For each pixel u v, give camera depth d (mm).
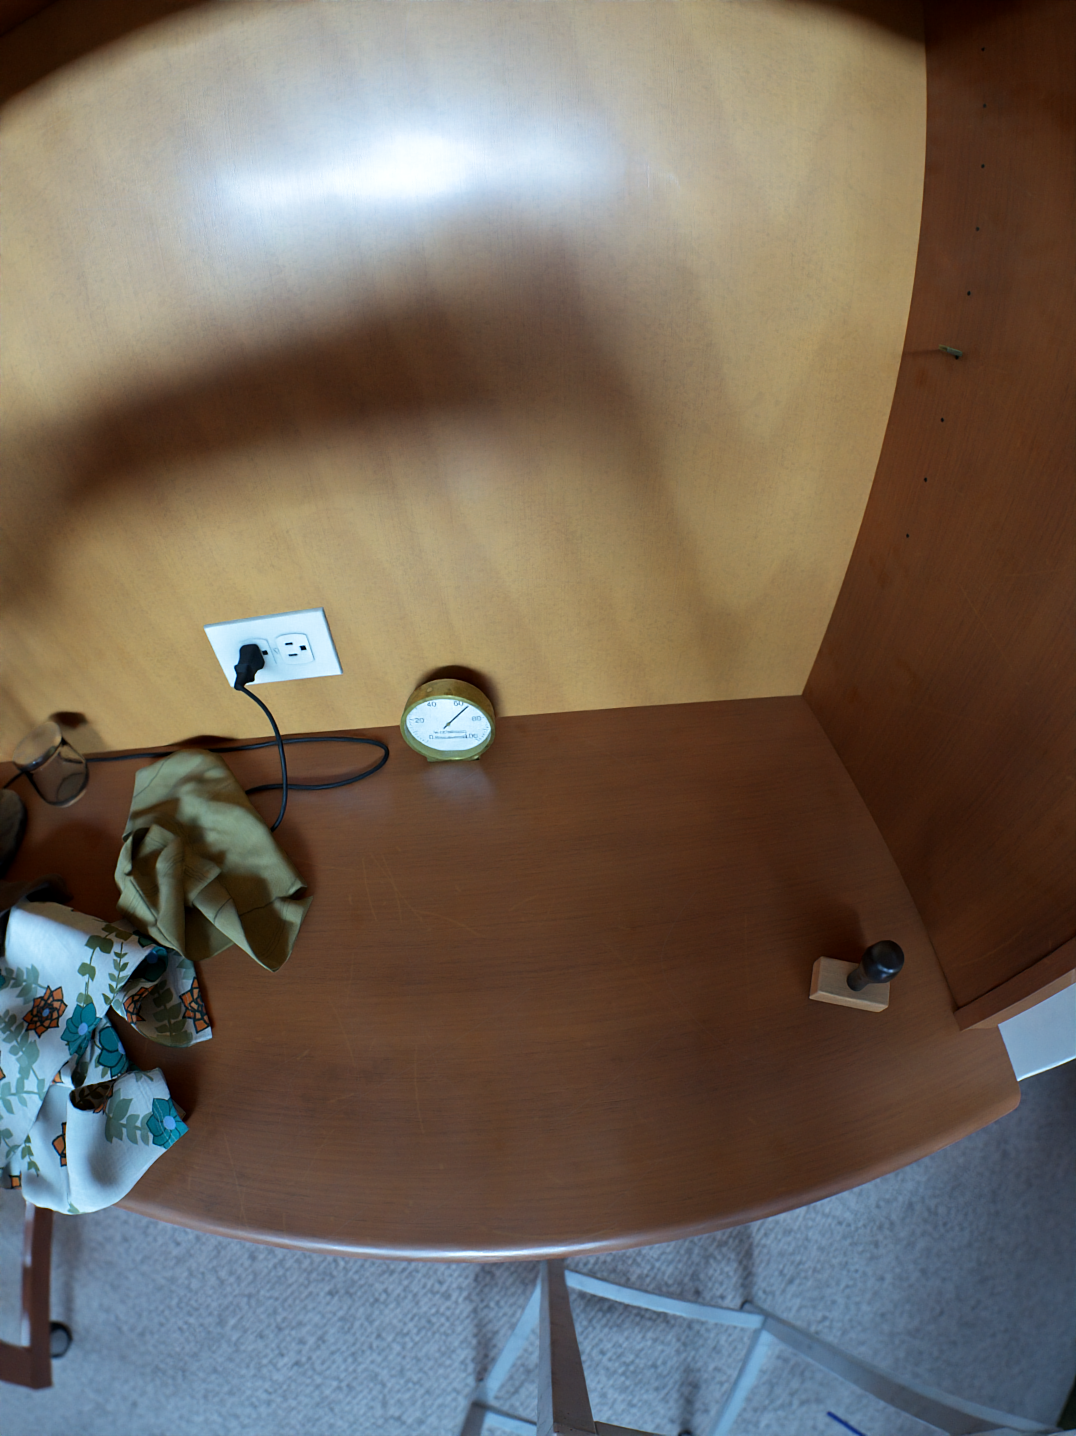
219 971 353
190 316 246
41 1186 200
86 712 484
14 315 200
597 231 237
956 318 215
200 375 278
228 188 187
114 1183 213
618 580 434
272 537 379
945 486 284
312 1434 355
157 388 277
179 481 332
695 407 328
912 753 367
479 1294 614
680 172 204
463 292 265
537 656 488
